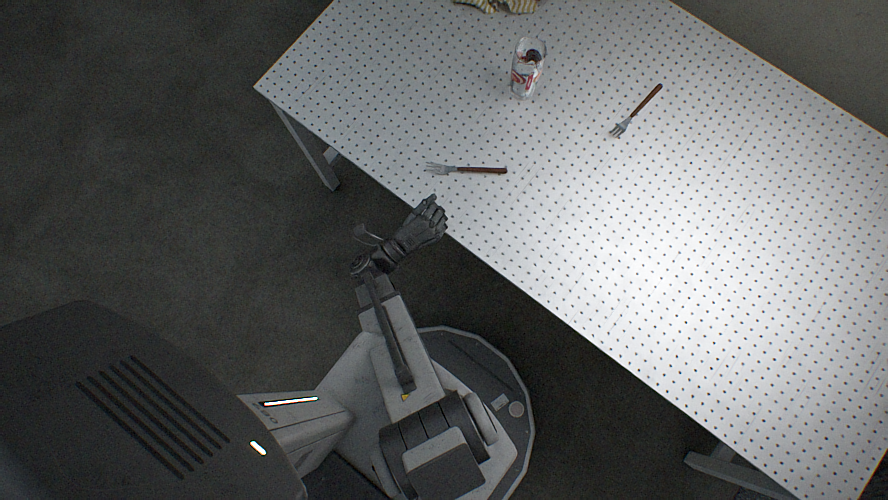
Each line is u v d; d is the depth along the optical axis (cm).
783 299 132.3
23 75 236.7
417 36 149.5
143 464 33.8
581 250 135.8
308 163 225.7
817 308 131.7
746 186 138.7
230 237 219.3
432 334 184.6
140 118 231.3
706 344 130.3
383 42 149.3
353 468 97.9
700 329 131.1
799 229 136.0
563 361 206.6
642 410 202.3
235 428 39.1
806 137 141.3
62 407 34.0
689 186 138.9
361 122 144.2
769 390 127.8
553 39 148.7
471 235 137.1
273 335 210.5
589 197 138.7
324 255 217.1
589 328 131.6
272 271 216.0
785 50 155.9
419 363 95.7
